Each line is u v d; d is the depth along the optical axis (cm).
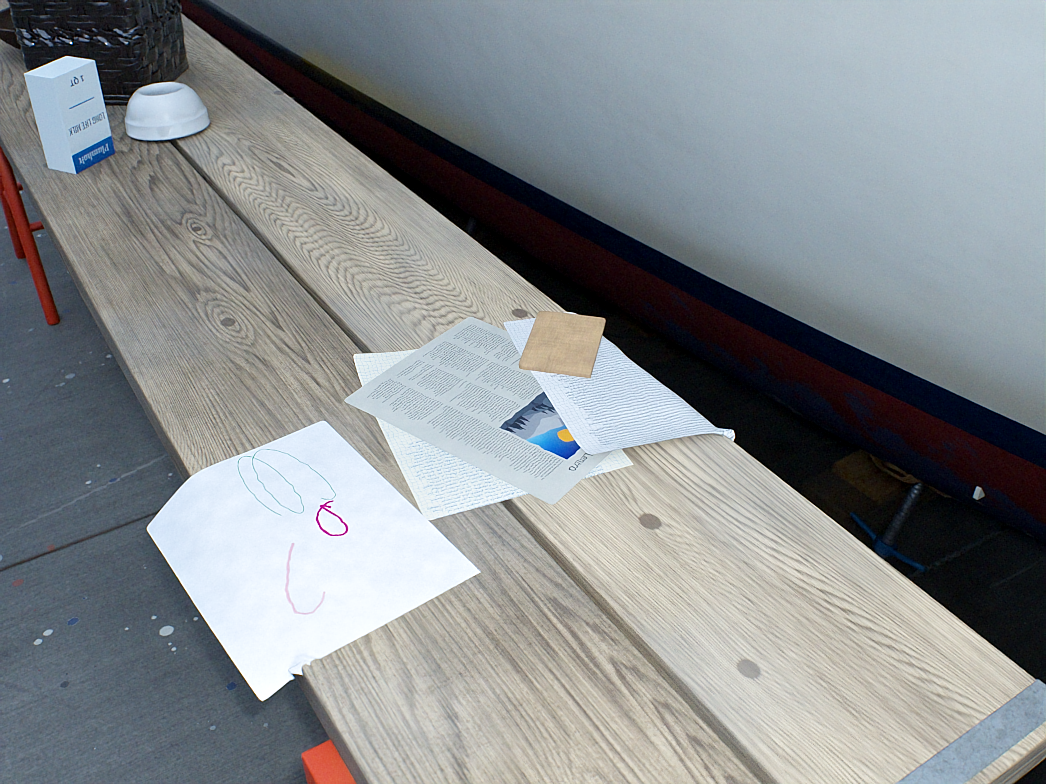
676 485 100.6
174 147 168.6
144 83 182.2
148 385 113.7
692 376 501.3
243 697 157.6
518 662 82.9
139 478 199.2
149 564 180.4
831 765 75.1
